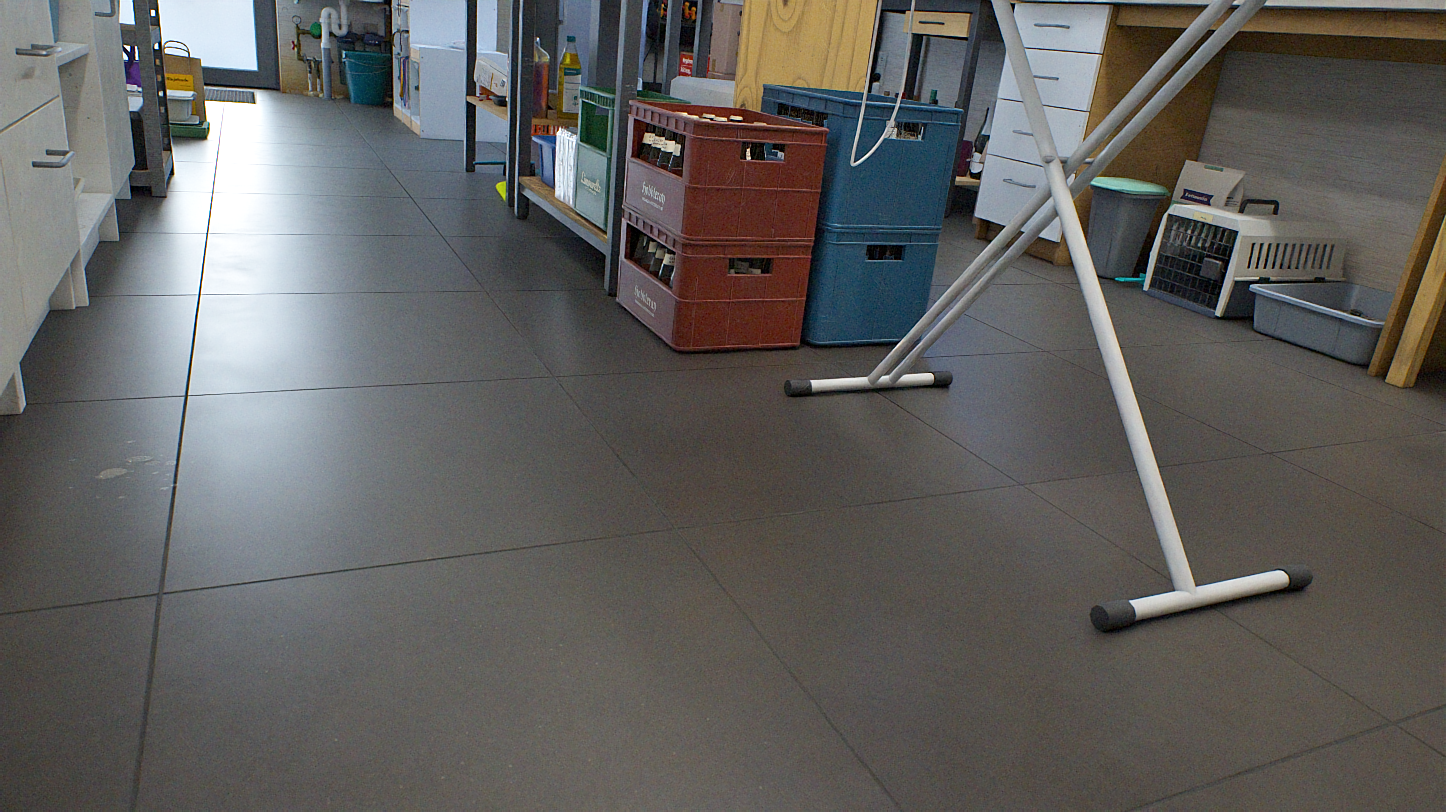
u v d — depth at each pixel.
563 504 1.339
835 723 0.964
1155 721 1.020
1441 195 2.265
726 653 1.054
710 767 0.888
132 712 0.877
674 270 1.986
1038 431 1.804
